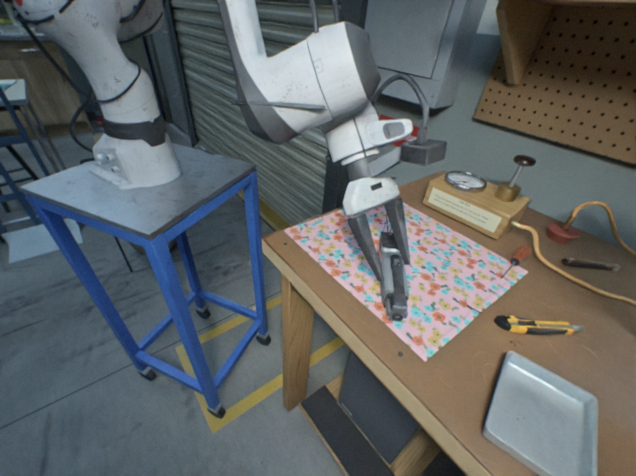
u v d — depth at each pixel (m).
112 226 0.590
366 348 0.439
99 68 0.535
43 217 0.692
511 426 0.357
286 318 0.780
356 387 0.887
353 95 0.351
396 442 0.820
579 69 0.634
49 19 0.447
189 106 2.658
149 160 0.663
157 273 0.626
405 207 0.753
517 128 0.761
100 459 1.002
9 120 2.828
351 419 1.007
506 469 0.323
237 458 1.029
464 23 0.733
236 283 1.673
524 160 0.608
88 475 0.967
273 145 1.743
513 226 0.716
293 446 1.068
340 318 0.470
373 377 0.786
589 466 0.315
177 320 0.728
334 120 0.431
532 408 0.375
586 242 0.682
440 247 0.630
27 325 1.381
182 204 0.636
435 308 0.496
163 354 1.312
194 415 1.127
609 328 0.487
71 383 1.190
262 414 1.145
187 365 1.279
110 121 0.607
